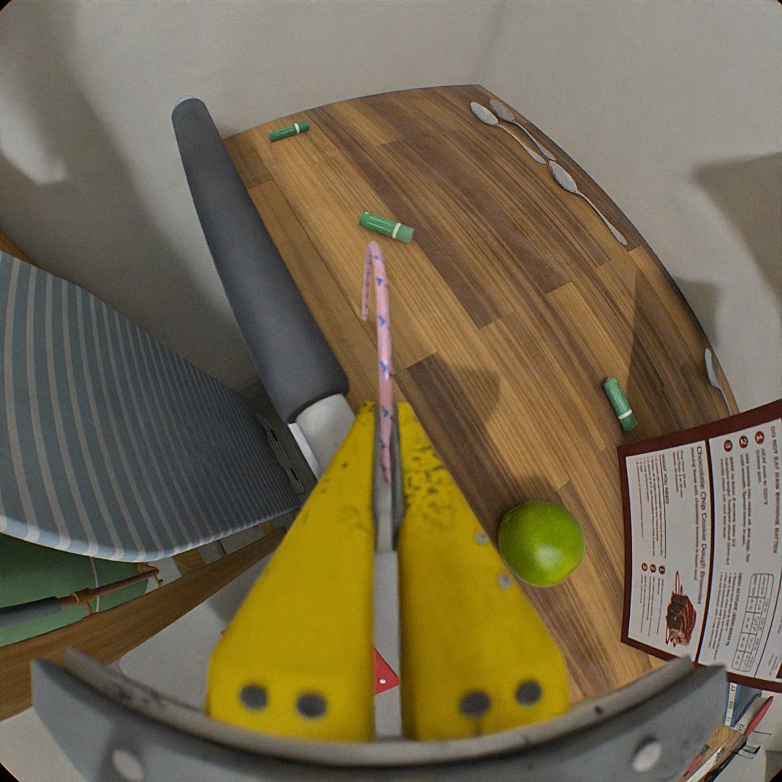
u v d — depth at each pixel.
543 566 0.188
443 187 0.326
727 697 0.168
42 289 0.212
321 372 0.130
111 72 0.143
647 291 0.325
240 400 0.865
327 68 0.303
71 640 0.123
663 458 0.209
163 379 0.465
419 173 0.329
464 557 0.058
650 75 0.188
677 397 0.292
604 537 0.246
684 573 0.167
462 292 0.292
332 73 0.314
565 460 0.261
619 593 0.232
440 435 0.257
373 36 0.276
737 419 0.138
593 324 0.300
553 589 0.231
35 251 0.248
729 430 0.145
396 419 0.094
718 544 0.141
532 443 0.262
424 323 0.280
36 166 0.162
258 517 0.561
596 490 0.257
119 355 0.354
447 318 0.283
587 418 0.273
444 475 0.076
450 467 0.251
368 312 0.277
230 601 0.944
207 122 0.173
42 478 0.152
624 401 0.265
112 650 0.161
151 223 0.373
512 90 0.378
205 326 0.673
